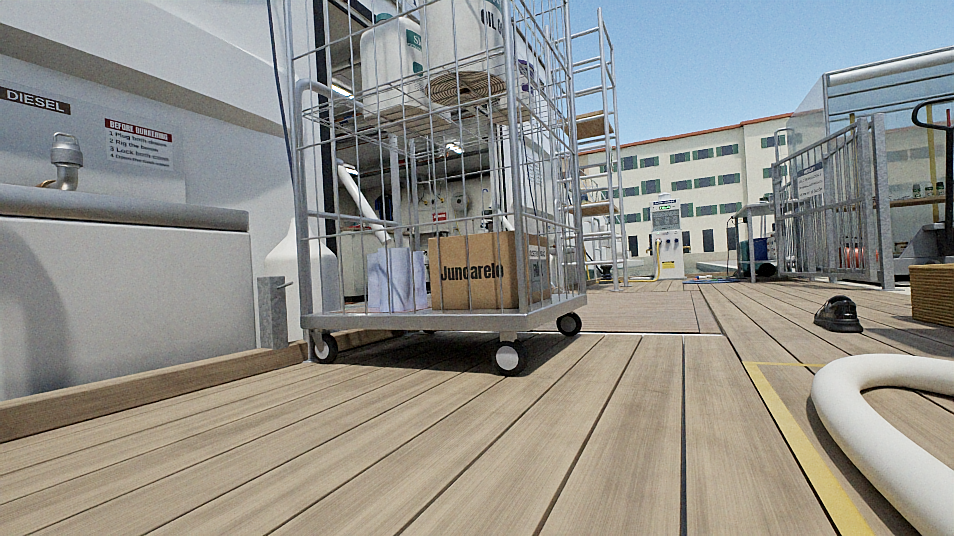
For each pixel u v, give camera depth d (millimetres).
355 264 4784
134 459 672
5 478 629
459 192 7084
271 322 1300
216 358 1179
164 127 1525
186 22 1555
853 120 5241
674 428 670
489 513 465
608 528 426
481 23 1184
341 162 2397
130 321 1086
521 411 793
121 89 1428
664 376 976
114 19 1346
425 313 1161
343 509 490
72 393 873
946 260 2743
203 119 1674
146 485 586
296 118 1365
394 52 1407
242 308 1362
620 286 4895
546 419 743
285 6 1357
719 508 449
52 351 950
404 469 582
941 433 597
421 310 1269
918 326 1406
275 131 1957
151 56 1438
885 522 410
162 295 1156
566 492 499
